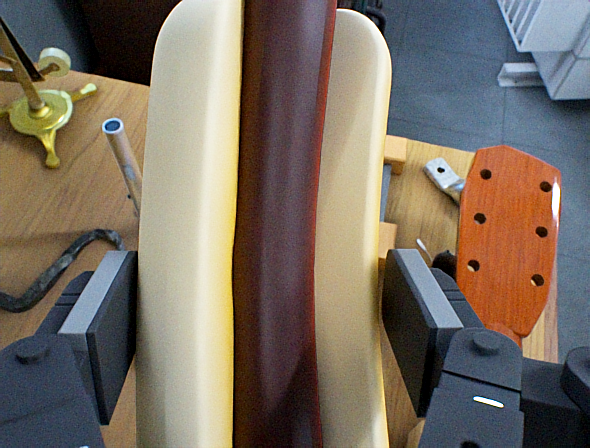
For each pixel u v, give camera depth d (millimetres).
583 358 90
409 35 2037
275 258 124
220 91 115
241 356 121
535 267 401
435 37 2035
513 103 1860
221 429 113
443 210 525
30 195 521
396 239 506
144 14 765
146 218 121
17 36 724
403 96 1863
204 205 114
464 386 83
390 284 131
